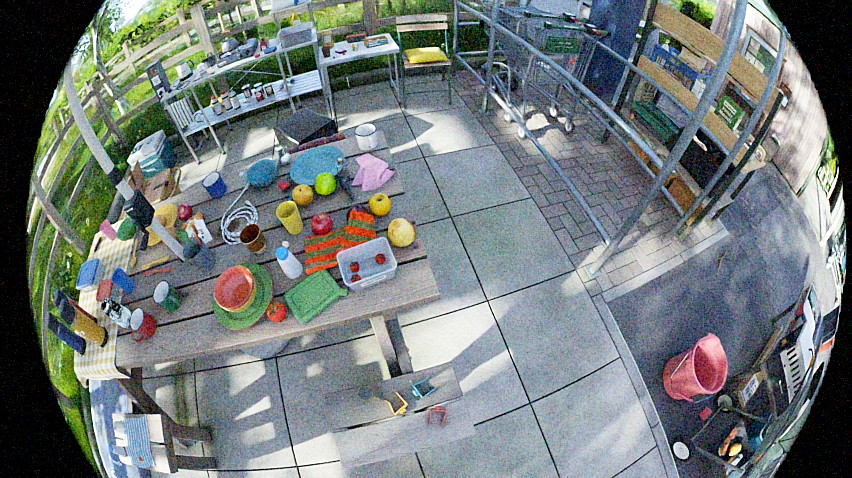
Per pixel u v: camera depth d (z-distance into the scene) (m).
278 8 1.767
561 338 1.546
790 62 1.469
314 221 0.934
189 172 2.305
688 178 1.791
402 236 0.916
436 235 1.910
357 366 1.462
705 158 1.624
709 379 1.171
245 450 1.154
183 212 0.987
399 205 1.061
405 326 1.592
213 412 1.242
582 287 1.713
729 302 1.600
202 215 1.018
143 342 0.728
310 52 3.016
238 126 2.666
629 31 2.128
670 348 1.464
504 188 2.136
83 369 0.588
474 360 1.491
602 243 1.892
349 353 1.499
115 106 3.659
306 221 1.022
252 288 0.796
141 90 3.772
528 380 1.426
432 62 2.373
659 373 1.386
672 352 1.448
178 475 0.967
